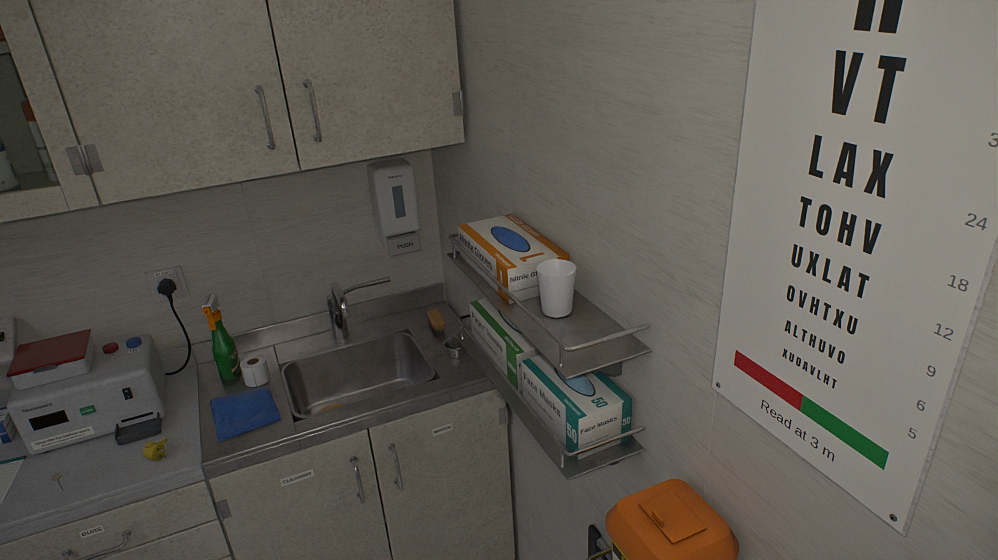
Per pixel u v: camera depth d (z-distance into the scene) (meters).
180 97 1.203
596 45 0.926
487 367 1.301
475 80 1.368
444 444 1.610
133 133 1.195
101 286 1.566
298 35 1.244
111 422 1.454
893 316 0.585
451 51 1.378
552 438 1.041
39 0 1.063
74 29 1.097
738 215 0.736
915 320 0.566
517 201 1.314
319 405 1.772
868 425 0.638
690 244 0.836
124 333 1.632
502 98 1.264
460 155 1.564
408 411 1.523
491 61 1.271
